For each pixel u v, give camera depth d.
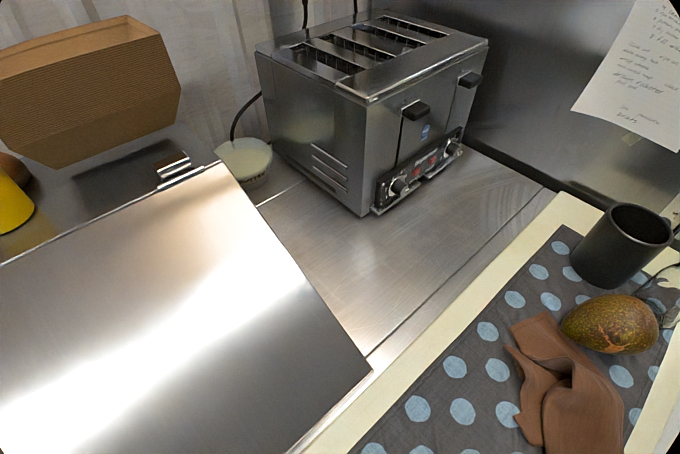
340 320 0.462
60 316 0.326
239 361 0.357
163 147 0.467
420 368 0.404
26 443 0.282
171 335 0.348
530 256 0.514
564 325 0.412
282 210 0.609
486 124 0.695
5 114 0.306
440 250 0.541
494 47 0.602
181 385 0.334
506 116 0.652
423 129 0.559
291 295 0.399
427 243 0.551
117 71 0.350
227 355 0.356
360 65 0.484
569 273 0.490
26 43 0.379
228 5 0.575
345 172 0.541
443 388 0.387
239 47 0.631
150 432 0.313
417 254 0.536
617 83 0.487
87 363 0.319
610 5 0.448
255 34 0.653
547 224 0.559
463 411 0.370
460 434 0.355
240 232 0.410
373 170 0.520
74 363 0.316
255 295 0.387
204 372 0.344
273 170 0.688
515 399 0.377
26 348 0.309
